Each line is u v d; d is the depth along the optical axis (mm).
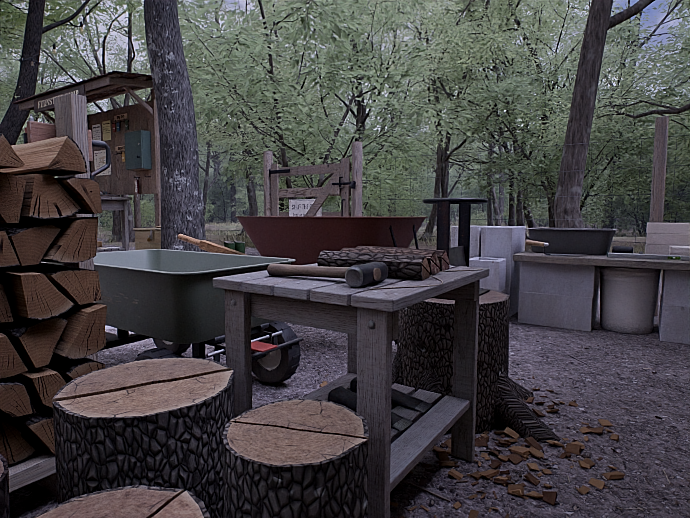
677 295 2332
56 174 1049
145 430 663
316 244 2030
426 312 1357
